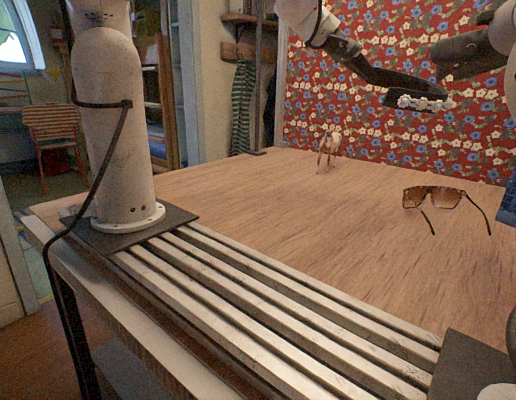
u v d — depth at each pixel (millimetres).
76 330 831
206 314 343
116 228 499
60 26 3169
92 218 530
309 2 547
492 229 640
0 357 1162
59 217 593
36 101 3252
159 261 439
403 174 1006
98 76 422
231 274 412
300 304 394
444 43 439
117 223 512
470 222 671
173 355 342
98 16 434
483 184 925
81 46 405
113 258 459
